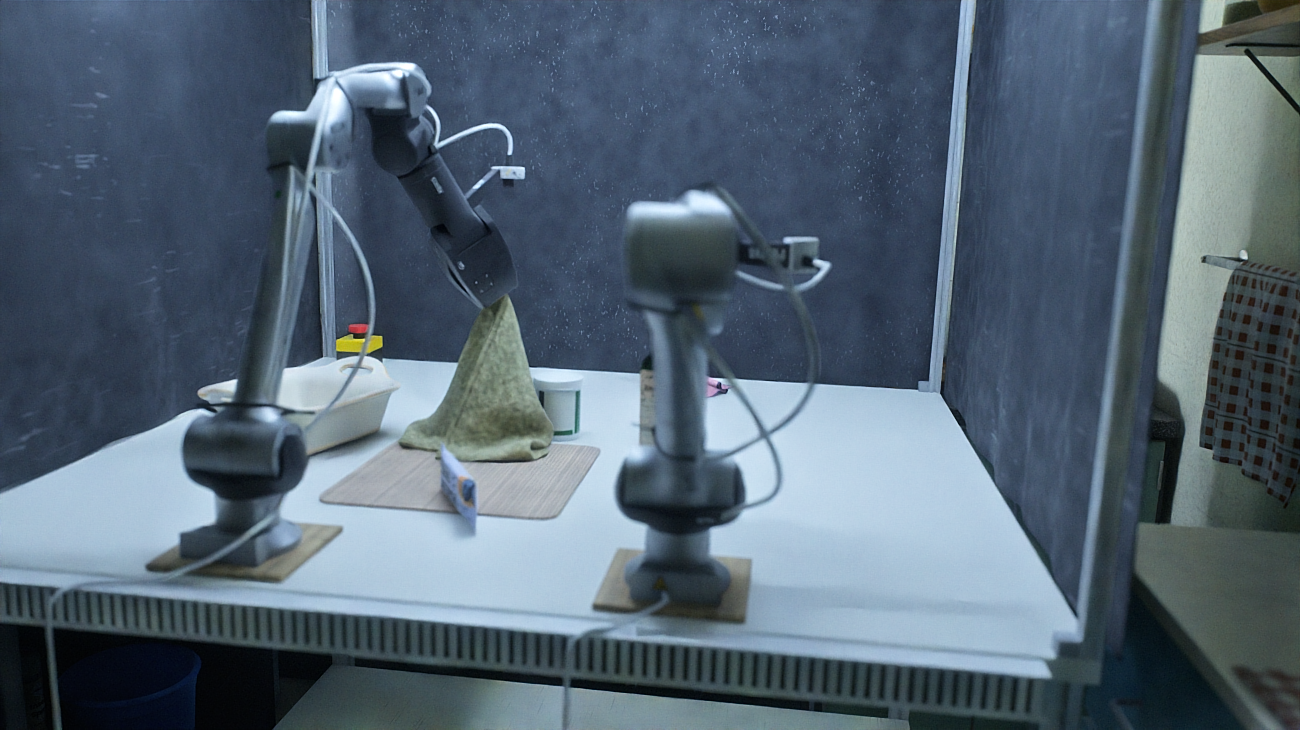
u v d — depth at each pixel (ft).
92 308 4.729
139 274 4.994
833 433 5.469
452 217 4.667
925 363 6.542
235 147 5.827
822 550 3.836
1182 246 7.176
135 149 4.922
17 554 3.575
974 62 6.034
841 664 3.056
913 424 5.706
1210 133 6.810
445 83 6.639
